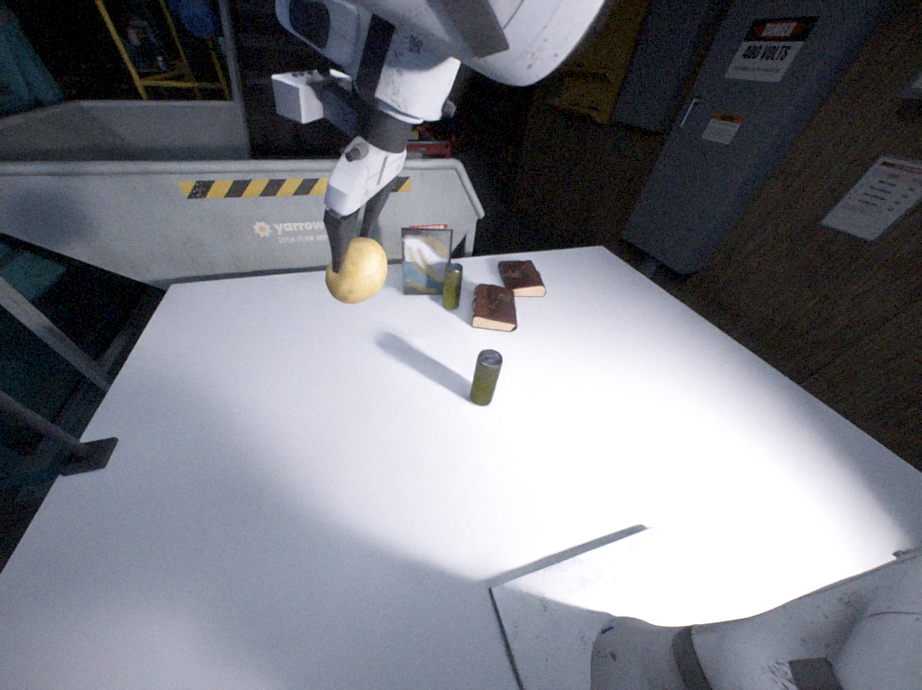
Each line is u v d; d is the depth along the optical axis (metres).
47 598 0.414
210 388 0.675
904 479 0.616
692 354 0.852
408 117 0.252
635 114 1.879
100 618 0.404
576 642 0.402
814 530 0.536
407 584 0.448
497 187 4.203
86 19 11.163
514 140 5.163
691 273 1.820
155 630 0.399
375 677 0.380
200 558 0.456
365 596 0.436
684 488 0.576
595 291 1.058
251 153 1.762
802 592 0.470
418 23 0.143
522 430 0.645
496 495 0.547
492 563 0.473
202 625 0.404
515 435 0.636
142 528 0.479
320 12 0.210
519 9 0.140
